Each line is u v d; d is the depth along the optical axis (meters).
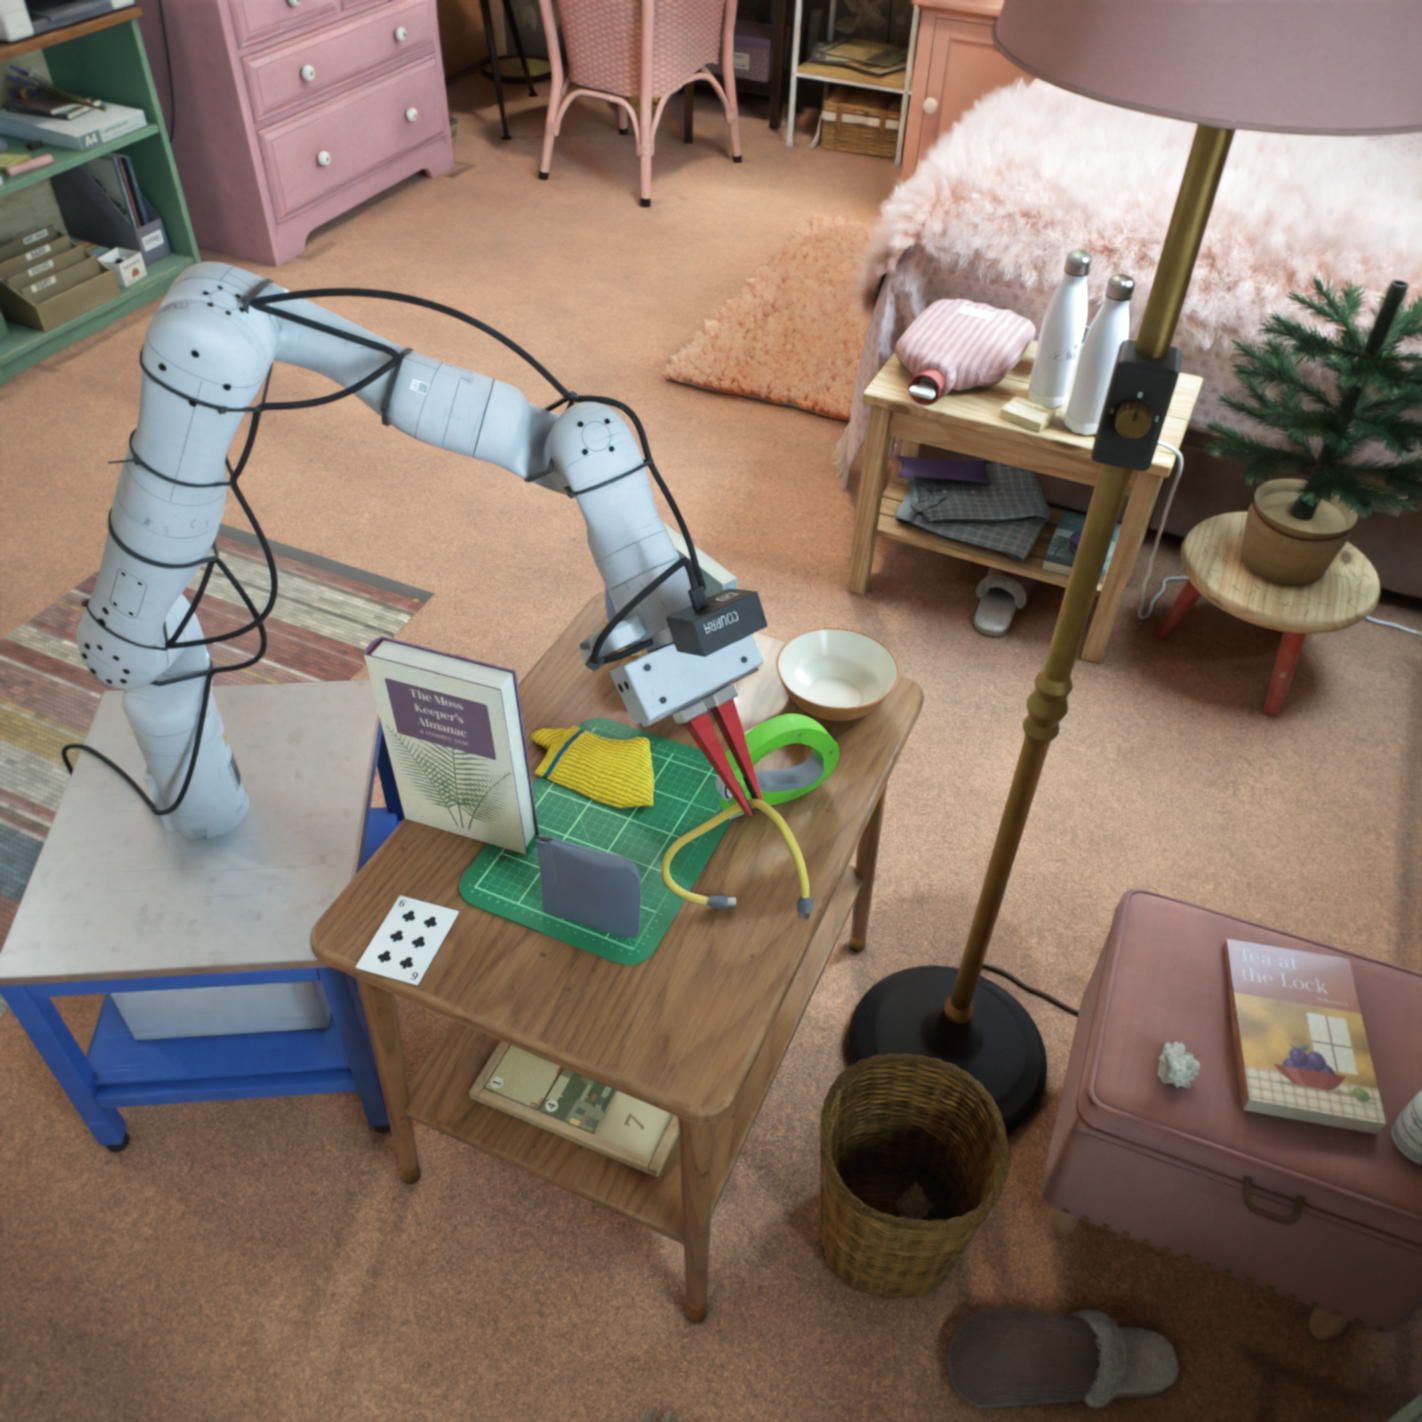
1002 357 2.156
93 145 3.051
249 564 2.493
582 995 1.163
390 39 3.649
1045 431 2.085
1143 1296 1.478
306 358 1.034
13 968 1.322
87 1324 1.428
